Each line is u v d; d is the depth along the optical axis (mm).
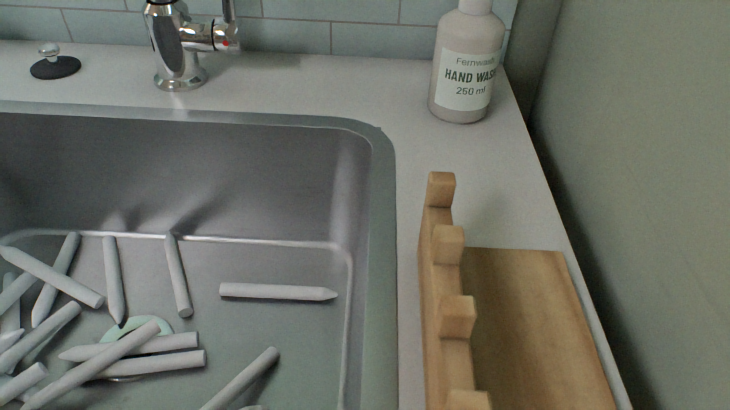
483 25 411
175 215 522
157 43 467
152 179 495
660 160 334
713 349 275
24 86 491
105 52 554
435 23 539
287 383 417
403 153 428
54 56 508
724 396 265
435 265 264
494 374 265
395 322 295
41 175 497
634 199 365
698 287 290
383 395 261
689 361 295
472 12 411
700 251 290
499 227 363
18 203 518
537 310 298
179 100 481
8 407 394
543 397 256
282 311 472
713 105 285
